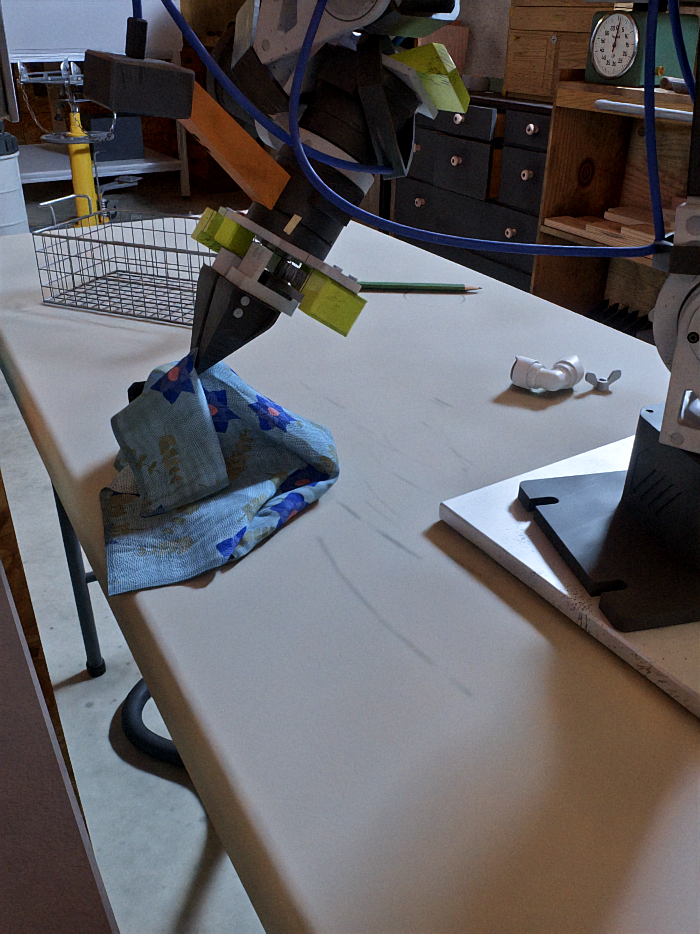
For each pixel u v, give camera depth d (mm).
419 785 310
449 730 335
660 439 394
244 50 439
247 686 355
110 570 426
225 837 309
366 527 467
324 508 484
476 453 549
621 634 370
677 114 1723
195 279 897
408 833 291
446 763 320
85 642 1331
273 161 436
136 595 410
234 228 469
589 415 606
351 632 387
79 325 759
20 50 4094
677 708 347
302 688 354
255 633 385
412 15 399
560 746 328
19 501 1851
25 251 995
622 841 289
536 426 588
